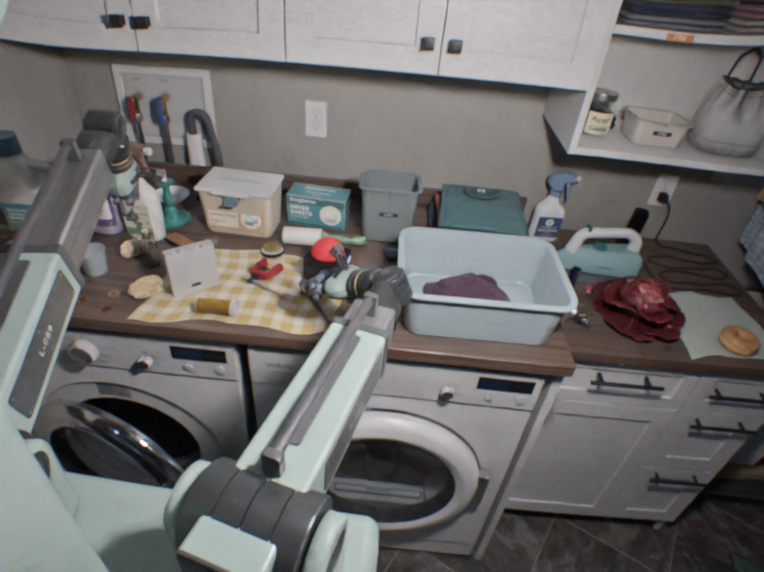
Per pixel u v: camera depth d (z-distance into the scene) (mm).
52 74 1415
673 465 1512
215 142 1542
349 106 1496
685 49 1317
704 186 1569
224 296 1145
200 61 1443
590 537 1757
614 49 1333
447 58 1091
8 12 1091
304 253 1315
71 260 678
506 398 1146
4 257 634
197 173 1568
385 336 689
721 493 1804
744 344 1215
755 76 1331
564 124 1268
